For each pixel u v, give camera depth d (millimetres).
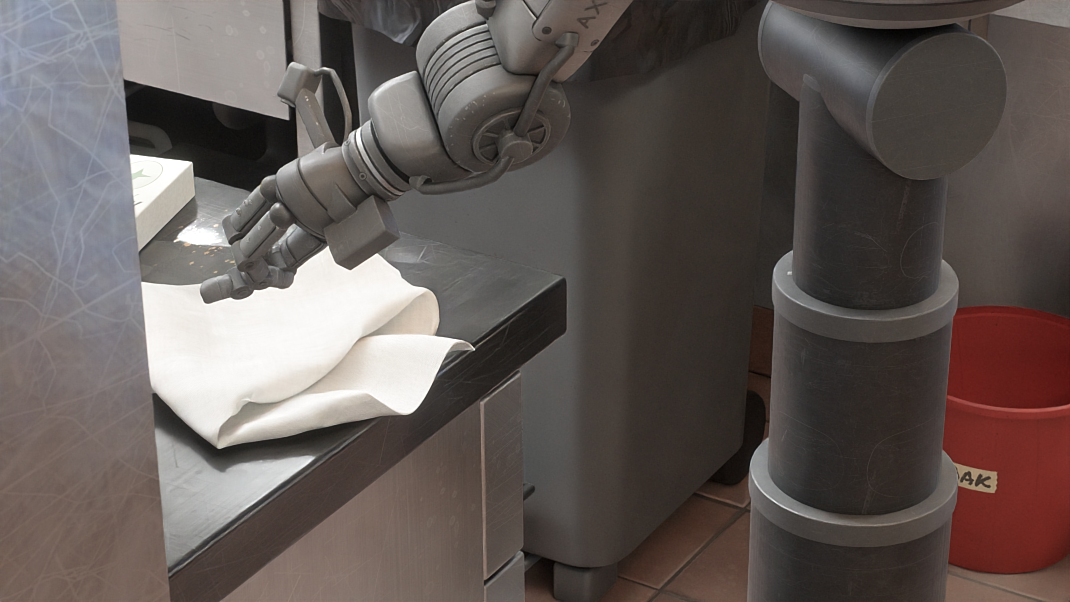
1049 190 2889
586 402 2607
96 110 695
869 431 1487
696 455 2828
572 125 2452
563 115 1102
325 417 1276
